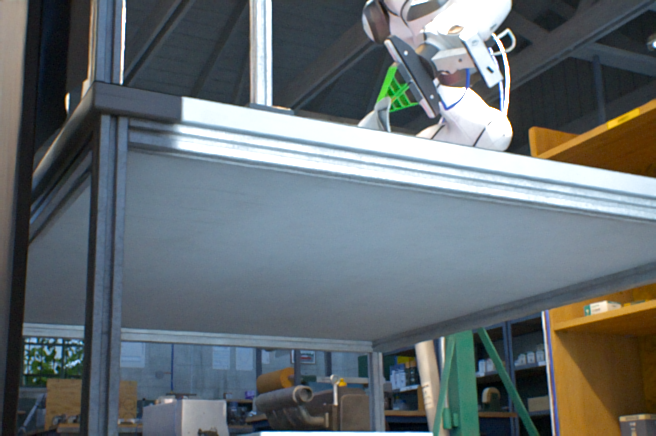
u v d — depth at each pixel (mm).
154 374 10087
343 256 1654
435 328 2378
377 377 2634
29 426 9368
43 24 1247
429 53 1507
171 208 1346
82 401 933
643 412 2910
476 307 2170
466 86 1582
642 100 6777
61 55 1140
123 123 1003
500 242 1584
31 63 1054
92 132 1023
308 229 1474
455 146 1197
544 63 5988
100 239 959
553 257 1700
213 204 1332
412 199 1332
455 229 1495
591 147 2843
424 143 1174
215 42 8158
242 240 1530
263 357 10720
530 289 1980
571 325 2754
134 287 1865
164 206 1336
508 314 2121
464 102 2075
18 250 996
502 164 1226
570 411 2778
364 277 1827
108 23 1020
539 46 6017
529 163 1249
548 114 8380
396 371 9247
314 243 1561
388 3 1864
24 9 816
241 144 1069
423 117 7179
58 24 1167
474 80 1666
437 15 1547
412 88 1511
